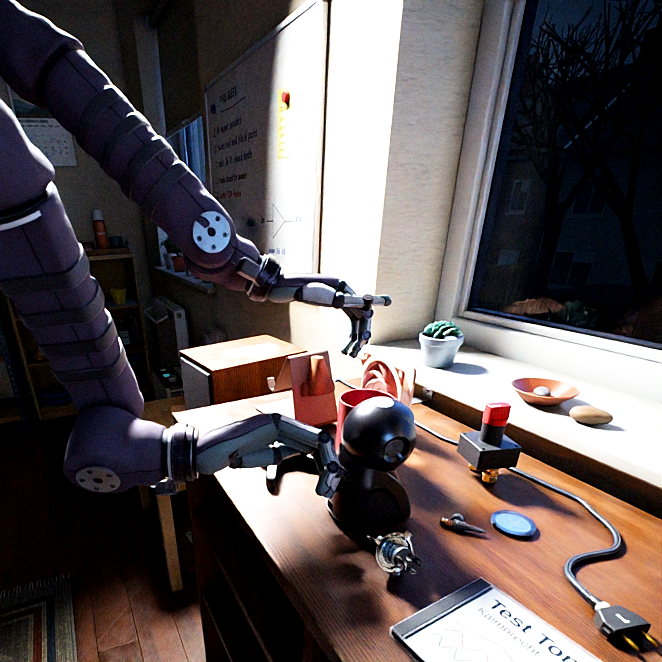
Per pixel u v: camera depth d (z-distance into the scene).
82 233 2.921
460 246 0.958
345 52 0.909
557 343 0.812
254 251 0.617
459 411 0.827
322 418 0.784
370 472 0.507
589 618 0.414
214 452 0.459
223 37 1.389
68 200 2.817
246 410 0.880
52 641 1.445
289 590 0.473
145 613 1.536
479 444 0.600
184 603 1.569
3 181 0.300
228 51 1.378
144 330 3.036
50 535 1.939
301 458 0.685
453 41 0.817
